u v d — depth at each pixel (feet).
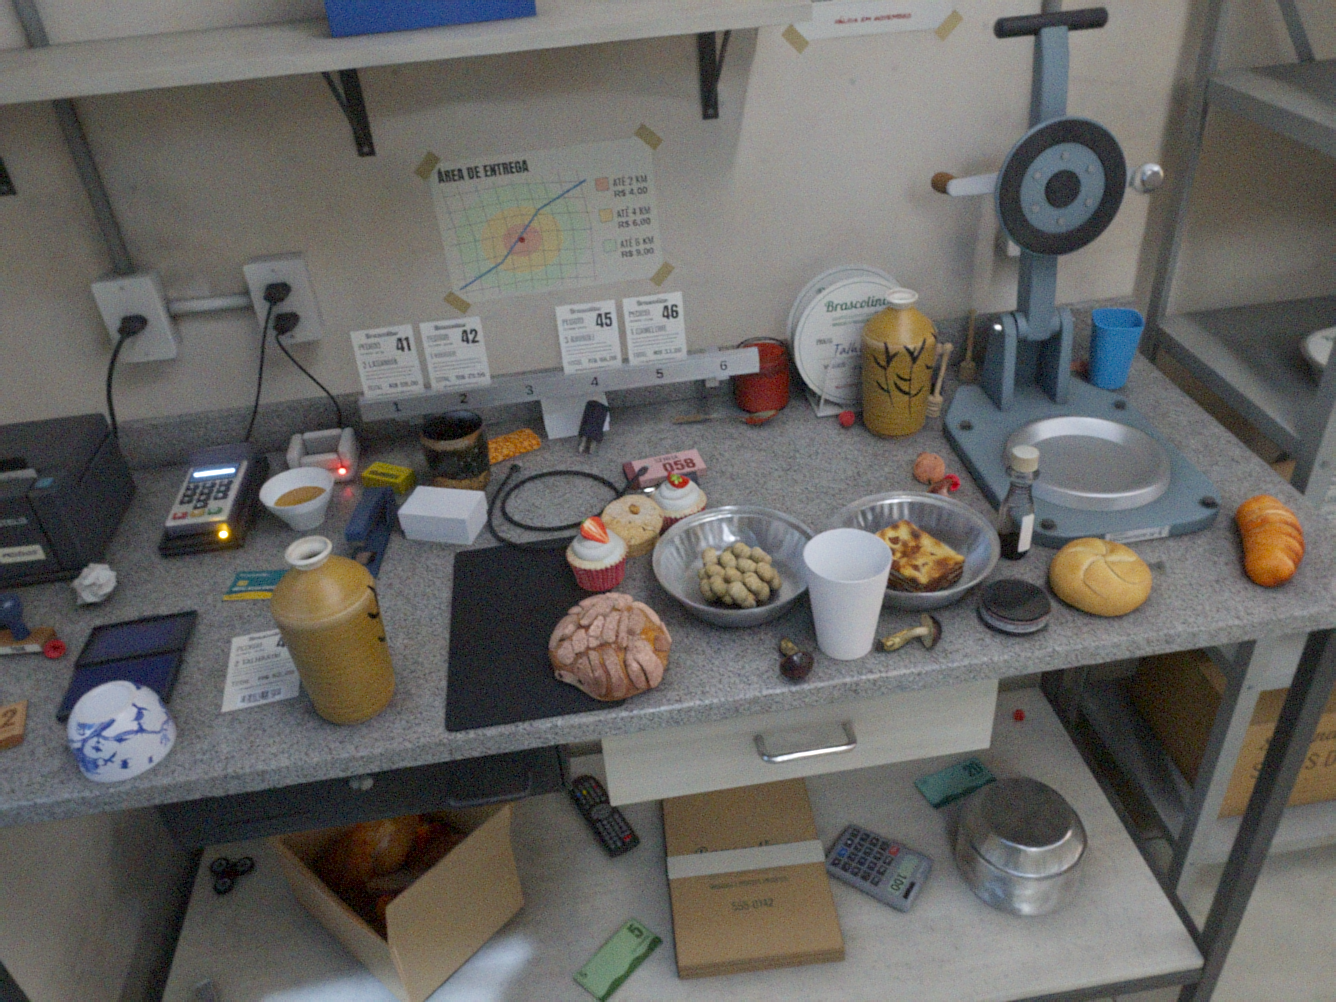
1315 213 5.255
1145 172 4.081
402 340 4.366
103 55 3.816
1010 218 4.090
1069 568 3.585
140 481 4.754
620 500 4.020
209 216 4.547
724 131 4.642
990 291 5.252
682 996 4.963
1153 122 4.883
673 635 3.649
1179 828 5.647
